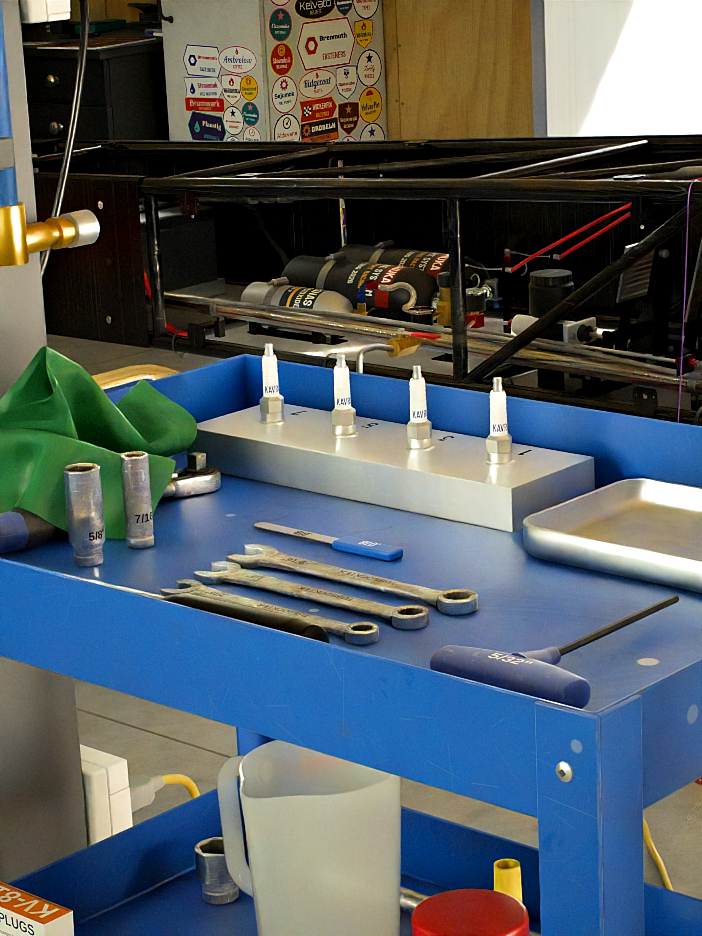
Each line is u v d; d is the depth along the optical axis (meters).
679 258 4.236
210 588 1.422
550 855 1.088
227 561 1.480
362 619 1.367
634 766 1.079
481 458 1.584
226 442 1.682
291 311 4.234
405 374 3.963
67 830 1.984
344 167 4.274
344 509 1.589
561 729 1.066
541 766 1.079
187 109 6.494
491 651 1.255
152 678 1.258
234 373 1.801
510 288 4.334
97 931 1.748
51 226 1.842
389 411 1.718
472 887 1.772
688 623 1.334
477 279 4.375
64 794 1.975
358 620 1.366
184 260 4.731
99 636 1.280
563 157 4.017
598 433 1.592
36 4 1.820
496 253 4.500
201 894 1.801
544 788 1.081
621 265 3.592
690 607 1.361
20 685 1.921
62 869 1.741
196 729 3.401
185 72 6.468
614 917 1.085
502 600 1.389
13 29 1.817
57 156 4.970
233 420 1.718
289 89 6.351
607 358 3.737
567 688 1.204
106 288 4.456
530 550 1.460
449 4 6.432
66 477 1.476
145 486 1.514
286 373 1.781
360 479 1.600
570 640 1.316
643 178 3.880
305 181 4.029
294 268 4.459
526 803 1.095
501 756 1.099
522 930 1.274
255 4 6.233
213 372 1.784
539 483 1.533
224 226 4.945
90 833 2.004
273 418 1.701
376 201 4.663
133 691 1.271
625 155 4.126
